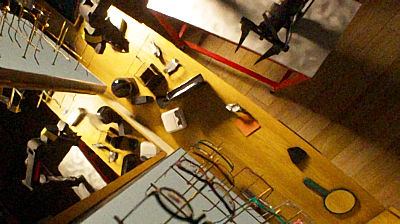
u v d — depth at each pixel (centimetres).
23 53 70.5
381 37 102.1
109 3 56.0
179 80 89.6
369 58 106.9
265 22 50.5
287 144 75.7
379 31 102.0
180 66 88.1
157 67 92.8
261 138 79.5
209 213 56.5
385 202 116.1
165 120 91.3
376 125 111.7
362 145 117.0
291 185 77.8
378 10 100.0
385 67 104.2
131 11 167.6
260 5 71.0
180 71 88.5
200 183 70.4
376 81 107.6
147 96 91.2
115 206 37.2
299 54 69.0
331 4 61.4
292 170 76.7
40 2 116.8
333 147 124.8
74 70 90.0
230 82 145.6
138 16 165.9
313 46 66.5
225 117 84.1
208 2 78.6
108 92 107.8
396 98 104.5
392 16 97.6
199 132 90.4
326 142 126.1
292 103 130.7
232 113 82.6
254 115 79.0
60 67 82.0
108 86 107.0
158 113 97.4
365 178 119.3
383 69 104.8
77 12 105.5
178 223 44.3
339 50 113.0
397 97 104.2
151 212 41.9
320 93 122.3
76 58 112.8
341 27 61.6
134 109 102.8
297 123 131.7
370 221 66.9
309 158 73.2
